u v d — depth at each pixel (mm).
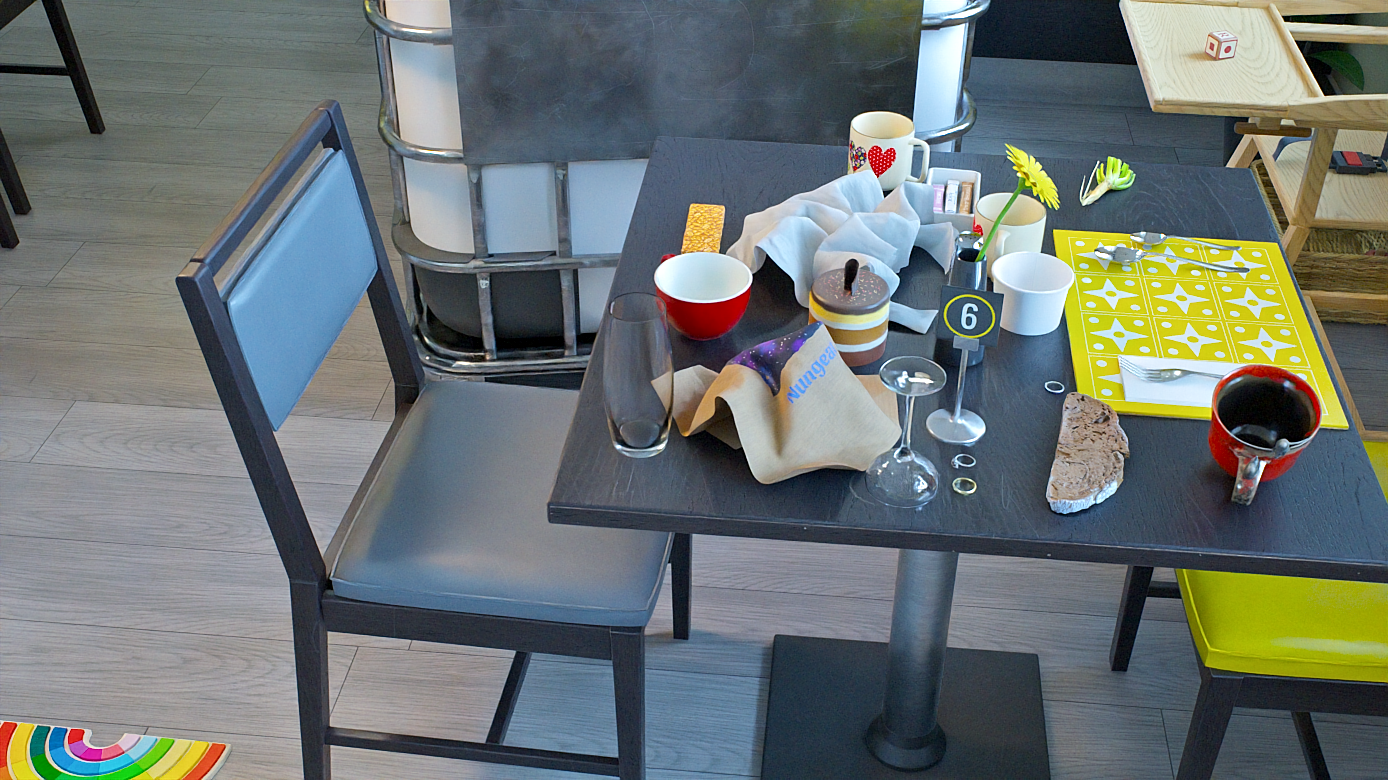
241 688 2269
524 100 2470
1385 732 2231
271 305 1711
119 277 3216
